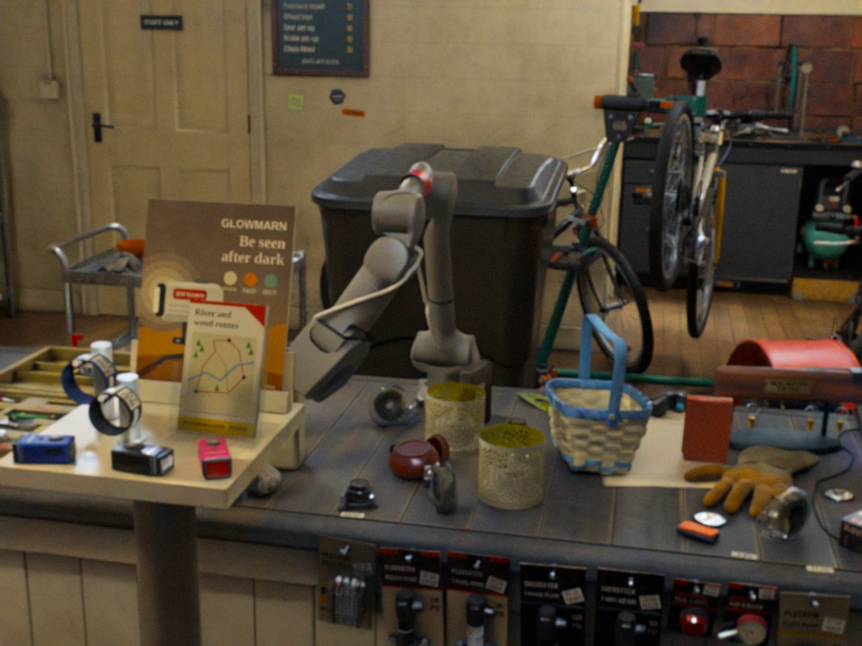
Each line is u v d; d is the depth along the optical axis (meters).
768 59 6.807
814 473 1.820
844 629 1.464
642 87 6.196
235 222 1.449
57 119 5.680
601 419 1.746
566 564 1.538
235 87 5.446
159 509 1.349
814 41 6.728
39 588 1.781
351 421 2.017
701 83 4.121
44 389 2.047
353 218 2.973
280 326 1.435
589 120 5.144
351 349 1.654
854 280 6.421
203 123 5.534
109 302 5.899
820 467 1.845
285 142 5.467
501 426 1.737
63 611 1.783
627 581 1.526
